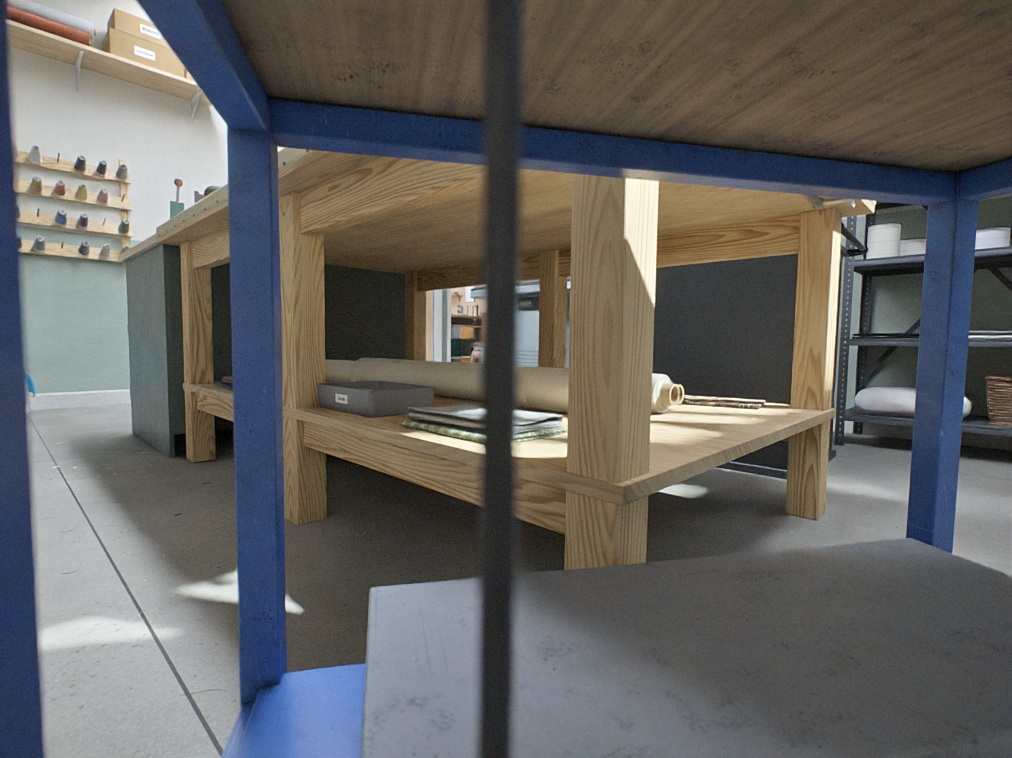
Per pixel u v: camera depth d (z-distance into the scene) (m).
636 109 0.446
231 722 0.614
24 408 0.136
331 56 0.370
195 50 0.307
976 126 0.472
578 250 0.637
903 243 2.353
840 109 0.441
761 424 1.083
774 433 1.001
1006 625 0.389
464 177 0.810
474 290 4.025
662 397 1.195
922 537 0.633
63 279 3.305
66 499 1.450
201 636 0.790
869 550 0.530
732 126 0.479
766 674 0.328
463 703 0.299
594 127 0.485
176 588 0.941
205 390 1.736
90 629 0.806
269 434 0.446
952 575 0.474
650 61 0.370
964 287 0.605
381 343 2.607
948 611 0.409
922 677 0.327
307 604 0.890
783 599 0.425
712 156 0.522
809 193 0.578
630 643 0.361
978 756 0.276
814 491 1.343
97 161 3.393
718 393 1.914
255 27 0.336
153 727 0.604
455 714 0.290
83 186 3.252
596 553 0.636
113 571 1.007
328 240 1.799
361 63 0.378
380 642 0.359
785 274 1.744
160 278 1.958
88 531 1.213
